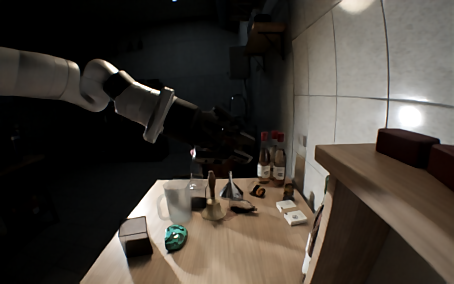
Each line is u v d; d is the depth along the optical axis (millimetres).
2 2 1305
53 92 229
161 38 3986
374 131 327
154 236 542
